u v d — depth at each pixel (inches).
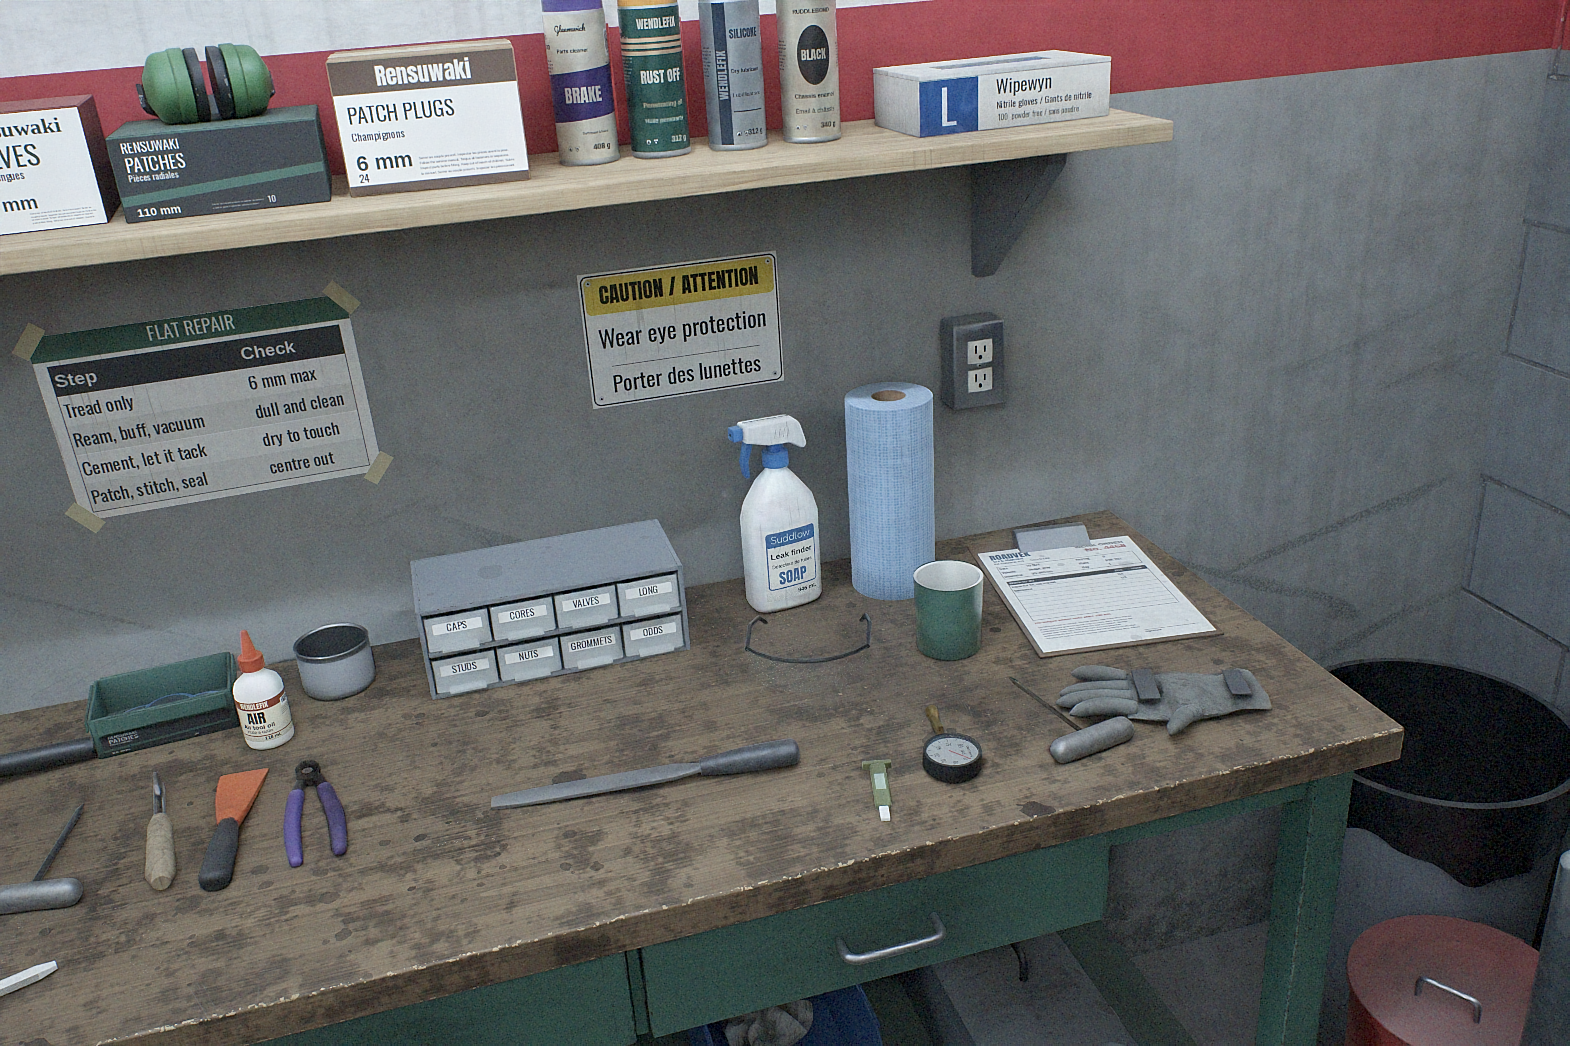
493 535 66.67
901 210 66.27
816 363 68.10
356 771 56.44
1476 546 85.15
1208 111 68.98
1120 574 68.33
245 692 57.10
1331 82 70.36
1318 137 71.39
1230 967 90.14
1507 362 80.16
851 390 66.40
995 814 51.10
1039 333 71.10
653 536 65.50
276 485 62.60
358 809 53.93
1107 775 52.94
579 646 62.45
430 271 60.94
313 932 47.31
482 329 62.62
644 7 54.41
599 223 62.29
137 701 61.97
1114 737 54.32
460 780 55.36
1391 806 71.20
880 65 63.22
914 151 54.99
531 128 59.83
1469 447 82.71
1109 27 65.73
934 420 71.30
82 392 58.64
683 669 62.56
